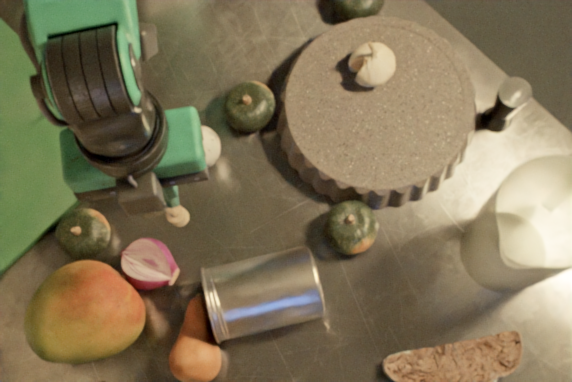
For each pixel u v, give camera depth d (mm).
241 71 1021
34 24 436
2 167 1006
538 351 903
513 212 944
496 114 931
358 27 966
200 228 977
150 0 1059
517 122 969
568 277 919
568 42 1884
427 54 949
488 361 892
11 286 983
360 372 917
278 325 880
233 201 981
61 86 423
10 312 975
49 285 873
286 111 949
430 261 939
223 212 979
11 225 986
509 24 1909
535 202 944
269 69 1018
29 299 977
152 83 1030
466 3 1933
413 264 941
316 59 962
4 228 986
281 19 1033
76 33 434
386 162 923
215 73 1024
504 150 963
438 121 928
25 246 978
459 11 1930
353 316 933
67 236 941
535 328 909
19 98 1027
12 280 985
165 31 1046
